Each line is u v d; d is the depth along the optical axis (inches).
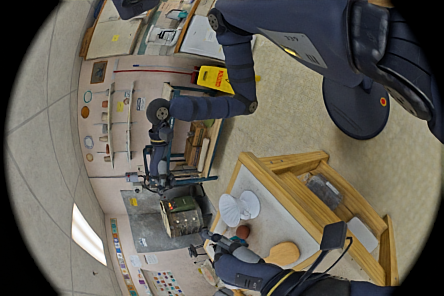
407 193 9.01
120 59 49.70
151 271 65.74
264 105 59.07
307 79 40.85
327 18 2.63
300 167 26.52
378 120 15.80
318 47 5.98
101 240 55.72
